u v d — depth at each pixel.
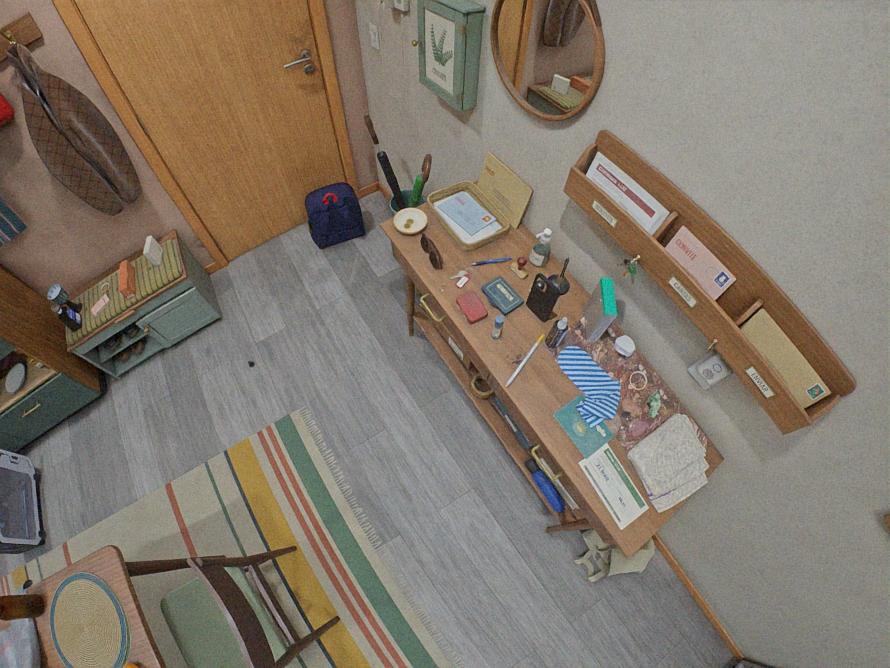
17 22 0.697
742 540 0.974
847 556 0.610
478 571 1.486
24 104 0.845
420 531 1.566
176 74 1.244
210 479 1.629
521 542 1.542
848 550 0.605
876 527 0.525
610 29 0.634
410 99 1.517
